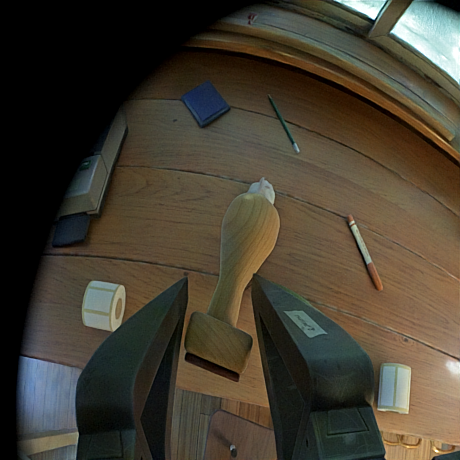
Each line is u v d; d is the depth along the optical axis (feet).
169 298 0.308
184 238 1.366
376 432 0.273
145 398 0.222
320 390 0.255
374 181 1.861
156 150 1.224
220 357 0.378
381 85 1.538
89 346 1.145
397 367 1.725
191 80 1.250
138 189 1.205
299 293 1.661
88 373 0.176
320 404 0.260
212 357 0.373
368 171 1.841
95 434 0.180
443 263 2.121
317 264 1.702
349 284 1.791
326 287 1.729
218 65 1.319
